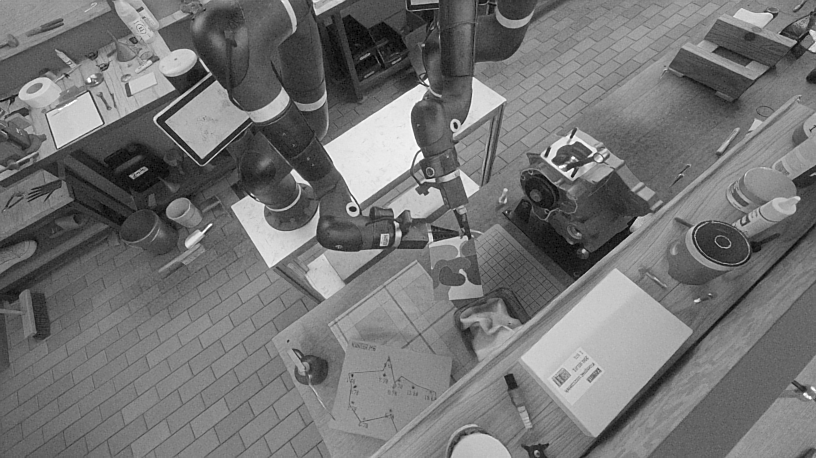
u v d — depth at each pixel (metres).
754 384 0.335
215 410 1.747
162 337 1.961
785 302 0.390
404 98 1.448
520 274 1.014
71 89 1.642
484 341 0.905
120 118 1.538
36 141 1.502
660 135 1.189
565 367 0.444
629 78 2.473
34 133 1.560
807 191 0.548
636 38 2.655
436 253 1.078
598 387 0.429
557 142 0.905
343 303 1.038
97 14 1.639
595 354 0.447
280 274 1.215
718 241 0.450
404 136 1.349
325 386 0.934
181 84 0.722
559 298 0.507
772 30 1.359
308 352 0.982
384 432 0.793
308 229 1.200
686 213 0.554
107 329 2.024
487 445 0.344
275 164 0.905
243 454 1.640
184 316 2.006
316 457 1.600
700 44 1.352
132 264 2.223
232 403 1.753
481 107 1.374
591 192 0.856
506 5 0.893
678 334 0.447
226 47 0.532
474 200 1.153
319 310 1.036
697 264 0.460
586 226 0.895
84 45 1.788
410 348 0.954
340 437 0.874
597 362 0.442
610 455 0.384
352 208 0.829
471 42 0.792
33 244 2.157
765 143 0.597
